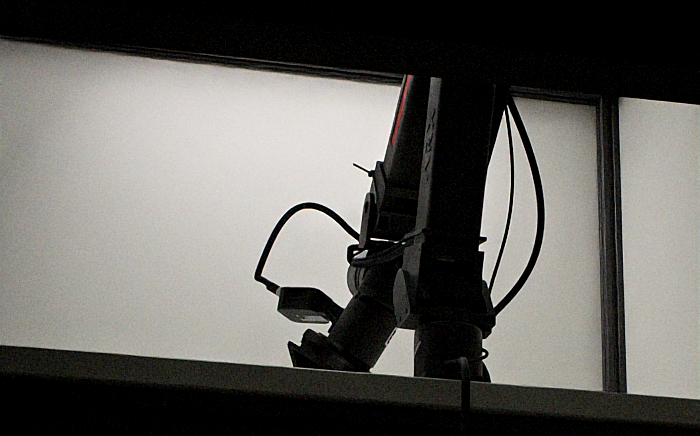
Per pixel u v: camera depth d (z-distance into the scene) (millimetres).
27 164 2290
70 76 2347
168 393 1251
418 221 1384
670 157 2220
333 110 2419
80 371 1232
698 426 1330
